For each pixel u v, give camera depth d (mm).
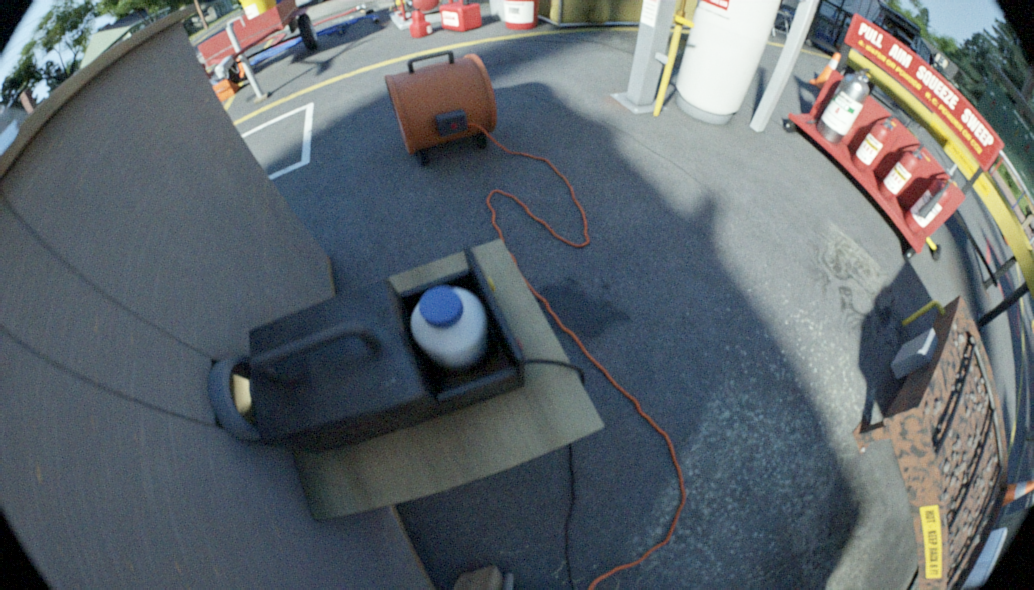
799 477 642
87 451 93
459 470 424
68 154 114
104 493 89
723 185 1217
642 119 1455
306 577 268
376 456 431
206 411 285
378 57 2045
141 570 72
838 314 897
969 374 448
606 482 706
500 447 441
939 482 281
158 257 278
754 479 665
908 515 431
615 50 1975
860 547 447
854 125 1197
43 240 91
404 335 377
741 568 531
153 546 105
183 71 335
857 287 949
